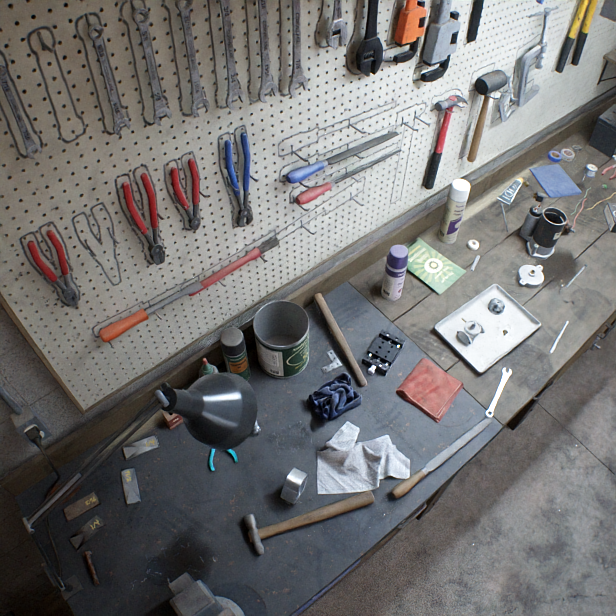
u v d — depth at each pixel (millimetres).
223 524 1308
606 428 2390
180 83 905
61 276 1015
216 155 1077
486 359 1581
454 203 1718
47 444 1360
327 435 1451
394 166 1534
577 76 1954
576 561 2034
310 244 1520
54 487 1357
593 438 2362
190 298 1335
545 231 1739
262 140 1138
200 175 1085
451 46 1252
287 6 939
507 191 2016
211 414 1003
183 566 1243
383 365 1546
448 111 1446
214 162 1091
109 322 1190
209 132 1030
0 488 1341
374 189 1546
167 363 1489
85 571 1229
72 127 825
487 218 1945
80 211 946
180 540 1282
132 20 767
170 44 839
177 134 977
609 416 2426
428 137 1548
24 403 1206
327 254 1615
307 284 1646
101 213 982
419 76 1325
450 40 1234
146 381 1479
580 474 2261
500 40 1446
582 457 2309
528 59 1551
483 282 1763
